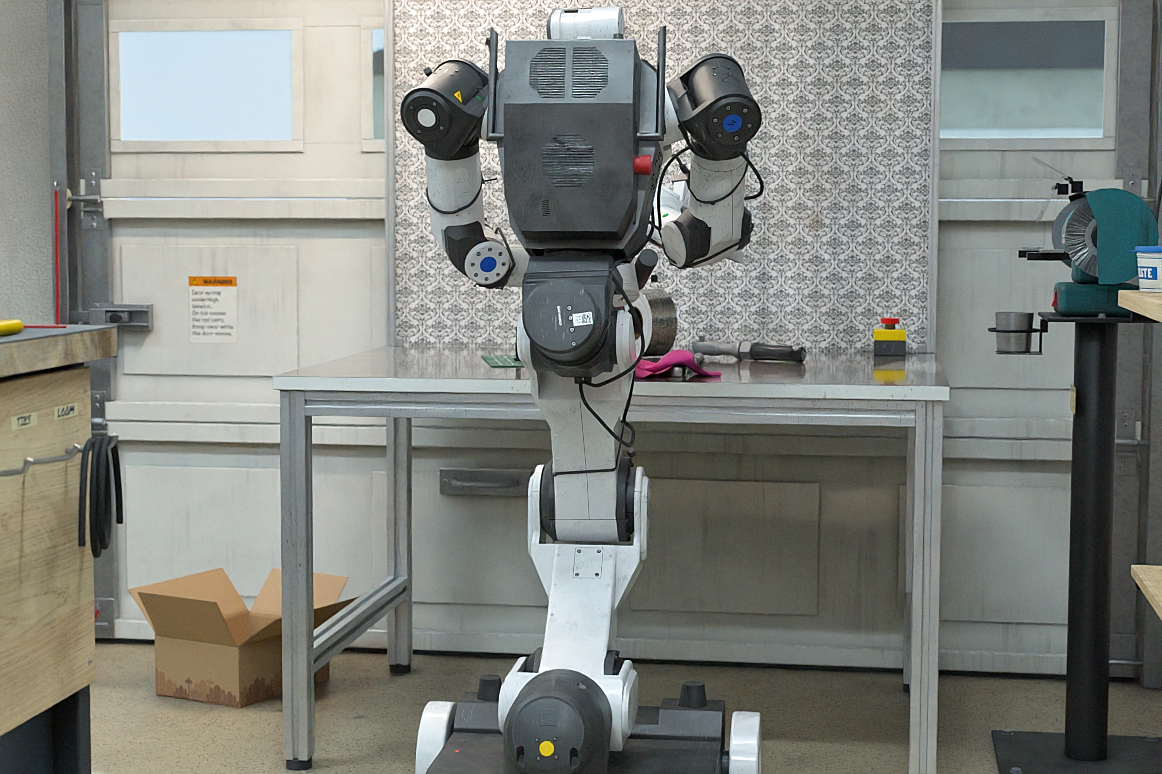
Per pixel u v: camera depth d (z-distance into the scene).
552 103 2.982
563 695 2.867
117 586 4.835
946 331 4.475
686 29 4.368
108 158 4.736
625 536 3.299
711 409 3.567
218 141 4.700
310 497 3.717
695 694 3.359
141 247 4.760
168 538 4.812
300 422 3.674
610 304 2.985
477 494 4.653
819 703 4.259
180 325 4.761
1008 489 4.484
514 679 3.044
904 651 4.347
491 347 4.472
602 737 2.897
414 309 4.513
